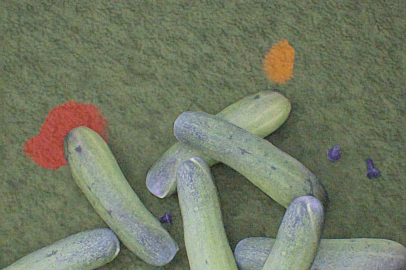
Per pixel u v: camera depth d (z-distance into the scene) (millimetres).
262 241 915
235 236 955
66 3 1092
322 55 1047
